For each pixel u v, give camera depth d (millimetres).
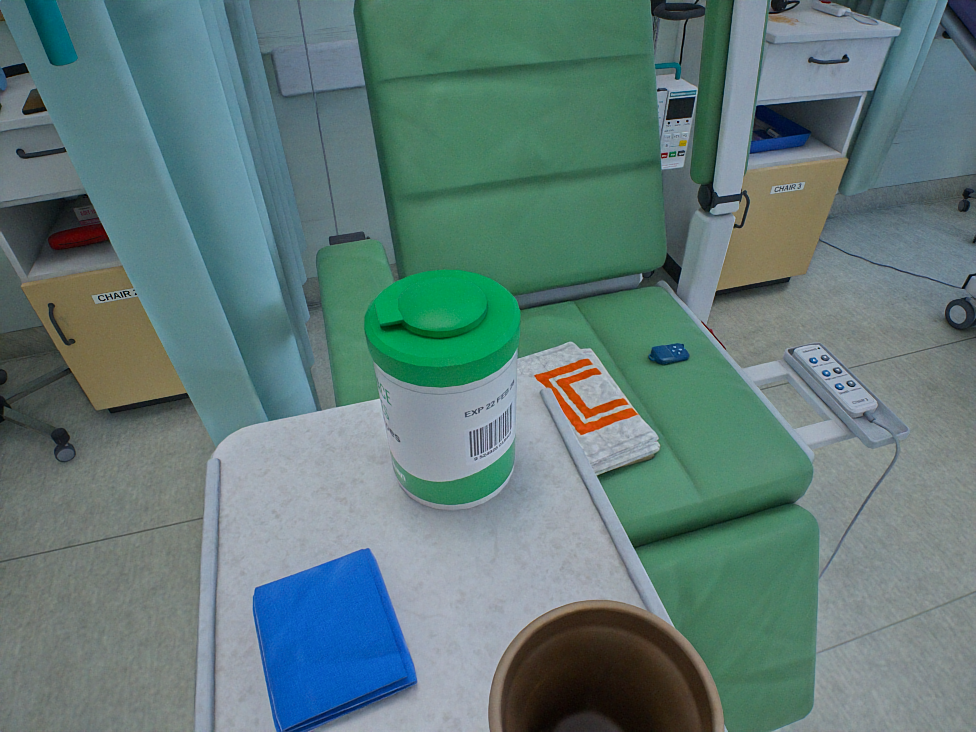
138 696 1165
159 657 1223
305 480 523
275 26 1549
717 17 966
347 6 1565
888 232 2421
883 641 1219
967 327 1927
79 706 1149
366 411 582
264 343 889
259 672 404
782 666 912
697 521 878
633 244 1164
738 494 875
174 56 624
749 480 880
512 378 439
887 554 1366
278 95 1661
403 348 394
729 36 982
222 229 761
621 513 842
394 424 448
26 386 1683
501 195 1079
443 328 397
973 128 2429
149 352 1577
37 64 525
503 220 1087
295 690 376
